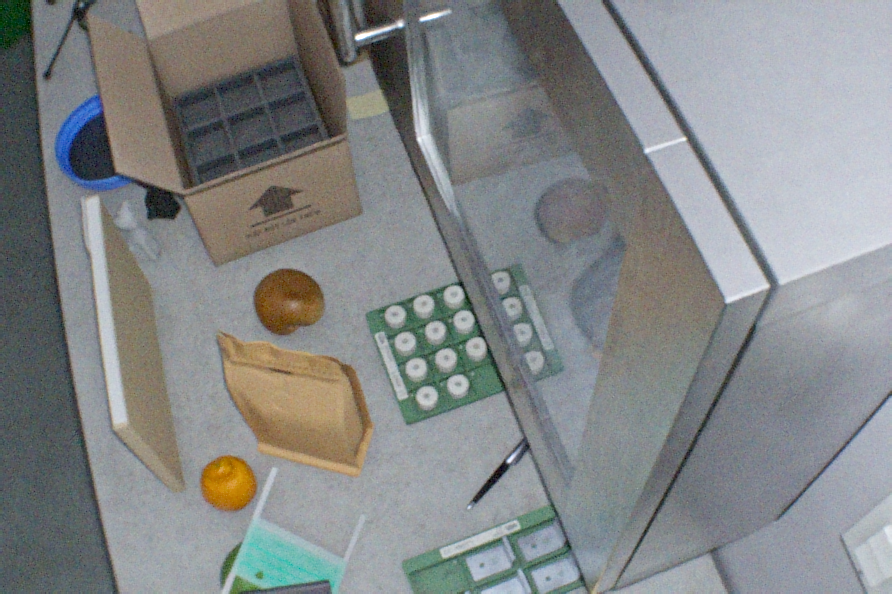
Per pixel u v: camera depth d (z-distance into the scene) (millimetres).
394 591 1140
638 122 440
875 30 465
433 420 1245
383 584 1144
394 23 968
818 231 407
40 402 2128
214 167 1406
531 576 1143
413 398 1256
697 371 456
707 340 429
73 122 1472
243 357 1037
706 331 427
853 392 606
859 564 695
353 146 1451
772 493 799
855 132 433
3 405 2124
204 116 1458
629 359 557
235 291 1339
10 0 2561
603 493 729
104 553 1957
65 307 1333
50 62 1564
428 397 1253
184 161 1379
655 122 440
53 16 1620
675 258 437
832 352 508
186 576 1149
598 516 772
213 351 1296
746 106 440
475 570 1144
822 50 457
